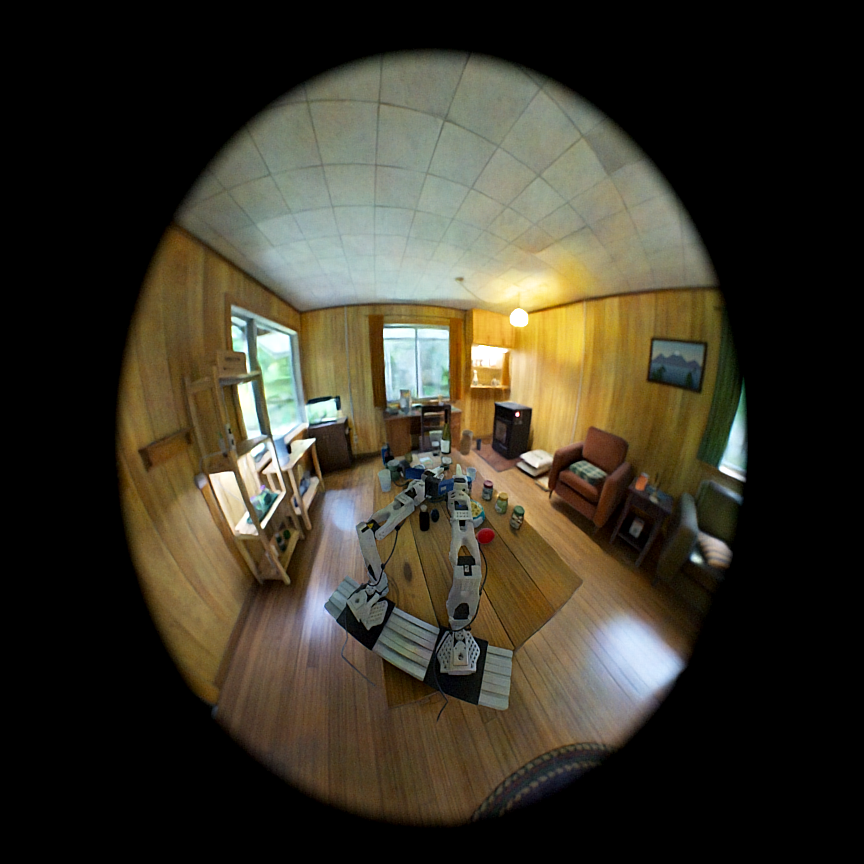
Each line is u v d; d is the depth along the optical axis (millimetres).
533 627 351
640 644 398
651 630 412
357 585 460
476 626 387
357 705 478
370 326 2532
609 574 914
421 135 357
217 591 502
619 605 678
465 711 481
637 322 1056
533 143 309
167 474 334
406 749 334
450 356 3115
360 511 1911
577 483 1489
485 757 286
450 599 280
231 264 653
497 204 736
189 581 336
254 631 606
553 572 487
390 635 343
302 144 260
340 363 2616
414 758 302
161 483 292
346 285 1774
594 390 1794
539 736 300
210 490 638
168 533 286
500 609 420
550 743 256
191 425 505
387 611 395
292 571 1114
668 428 892
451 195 714
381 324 2593
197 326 493
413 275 1781
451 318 2895
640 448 1230
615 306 1263
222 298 663
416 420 3245
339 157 387
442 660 280
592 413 1866
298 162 327
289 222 644
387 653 303
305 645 675
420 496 466
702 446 522
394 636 342
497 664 270
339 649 717
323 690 495
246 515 928
